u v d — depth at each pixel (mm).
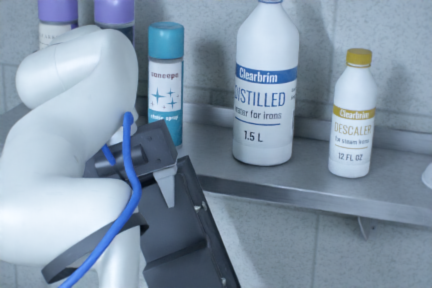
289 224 1536
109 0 1347
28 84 989
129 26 1376
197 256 1061
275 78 1278
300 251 1549
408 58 1369
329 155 1315
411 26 1350
